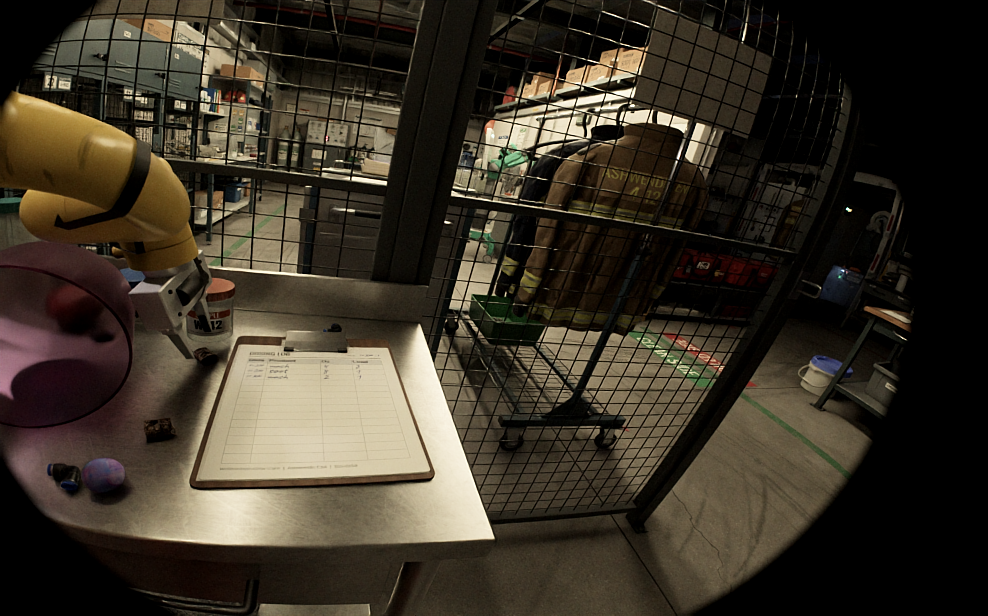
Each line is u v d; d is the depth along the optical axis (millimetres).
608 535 1254
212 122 4766
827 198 845
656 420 2009
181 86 2690
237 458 377
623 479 1543
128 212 273
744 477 1617
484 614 936
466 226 1574
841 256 6775
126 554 299
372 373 573
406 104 632
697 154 2944
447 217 1550
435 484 395
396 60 9217
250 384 499
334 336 637
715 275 3530
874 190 5584
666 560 1159
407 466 409
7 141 197
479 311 2336
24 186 217
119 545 275
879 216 4855
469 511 367
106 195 255
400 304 757
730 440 1899
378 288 736
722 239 842
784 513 1384
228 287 580
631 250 1446
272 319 696
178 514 306
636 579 1081
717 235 7441
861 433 2053
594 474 1554
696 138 2925
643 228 798
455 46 596
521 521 1179
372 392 528
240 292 697
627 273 1483
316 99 9159
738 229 7146
